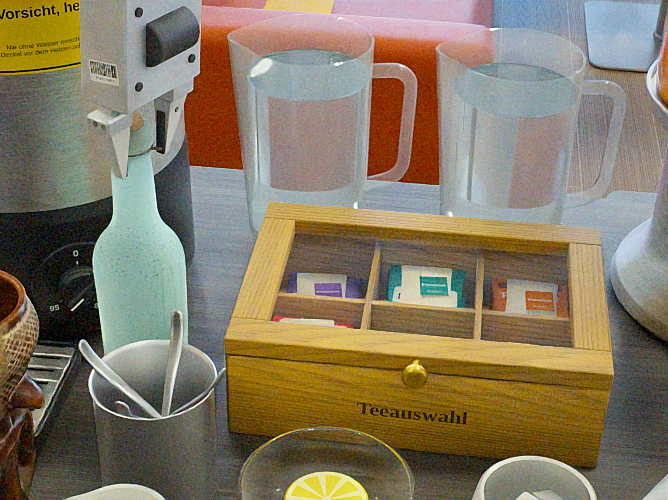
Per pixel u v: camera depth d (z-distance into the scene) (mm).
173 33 761
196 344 1018
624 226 1184
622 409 961
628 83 3194
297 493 834
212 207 1197
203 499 858
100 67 760
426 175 1926
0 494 783
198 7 794
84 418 939
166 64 786
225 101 1900
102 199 959
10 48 868
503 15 3550
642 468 906
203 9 1906
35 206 938
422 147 1901
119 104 766
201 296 1074
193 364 863
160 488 831
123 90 759
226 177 1246
